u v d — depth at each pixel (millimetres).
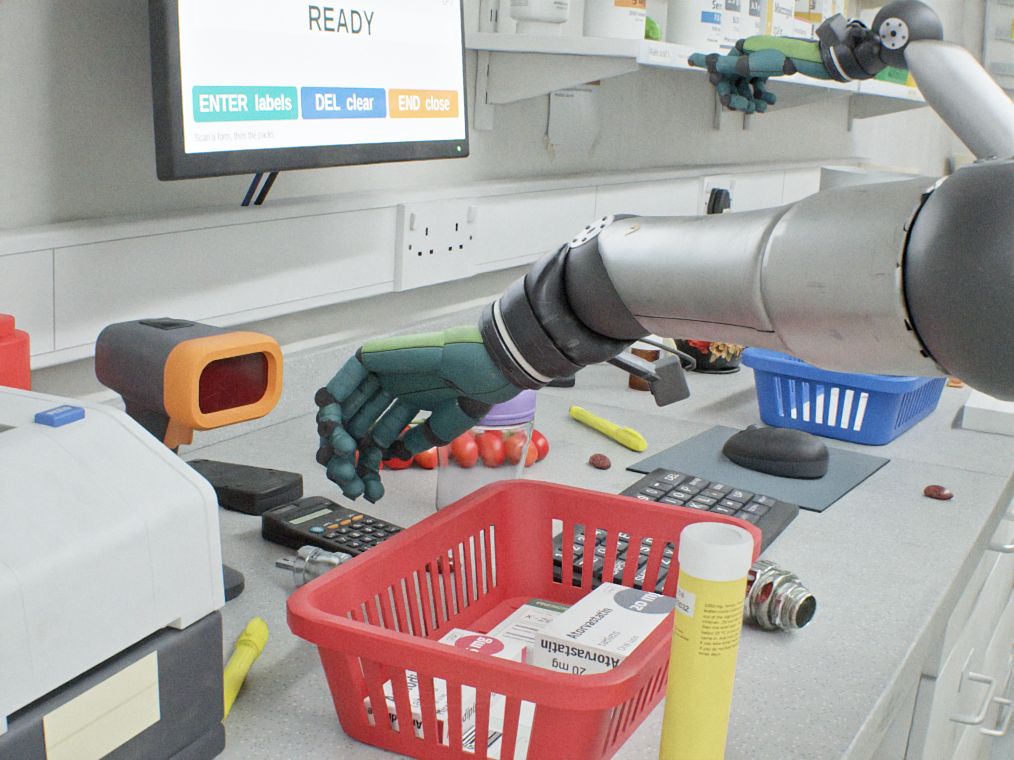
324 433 824
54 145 957
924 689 1281
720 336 630
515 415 967
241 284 1119
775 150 2531
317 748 649
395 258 1325
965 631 1426
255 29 903
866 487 1145
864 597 889
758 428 1188
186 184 1099
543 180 1592
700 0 1543
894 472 1197
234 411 750
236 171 899
